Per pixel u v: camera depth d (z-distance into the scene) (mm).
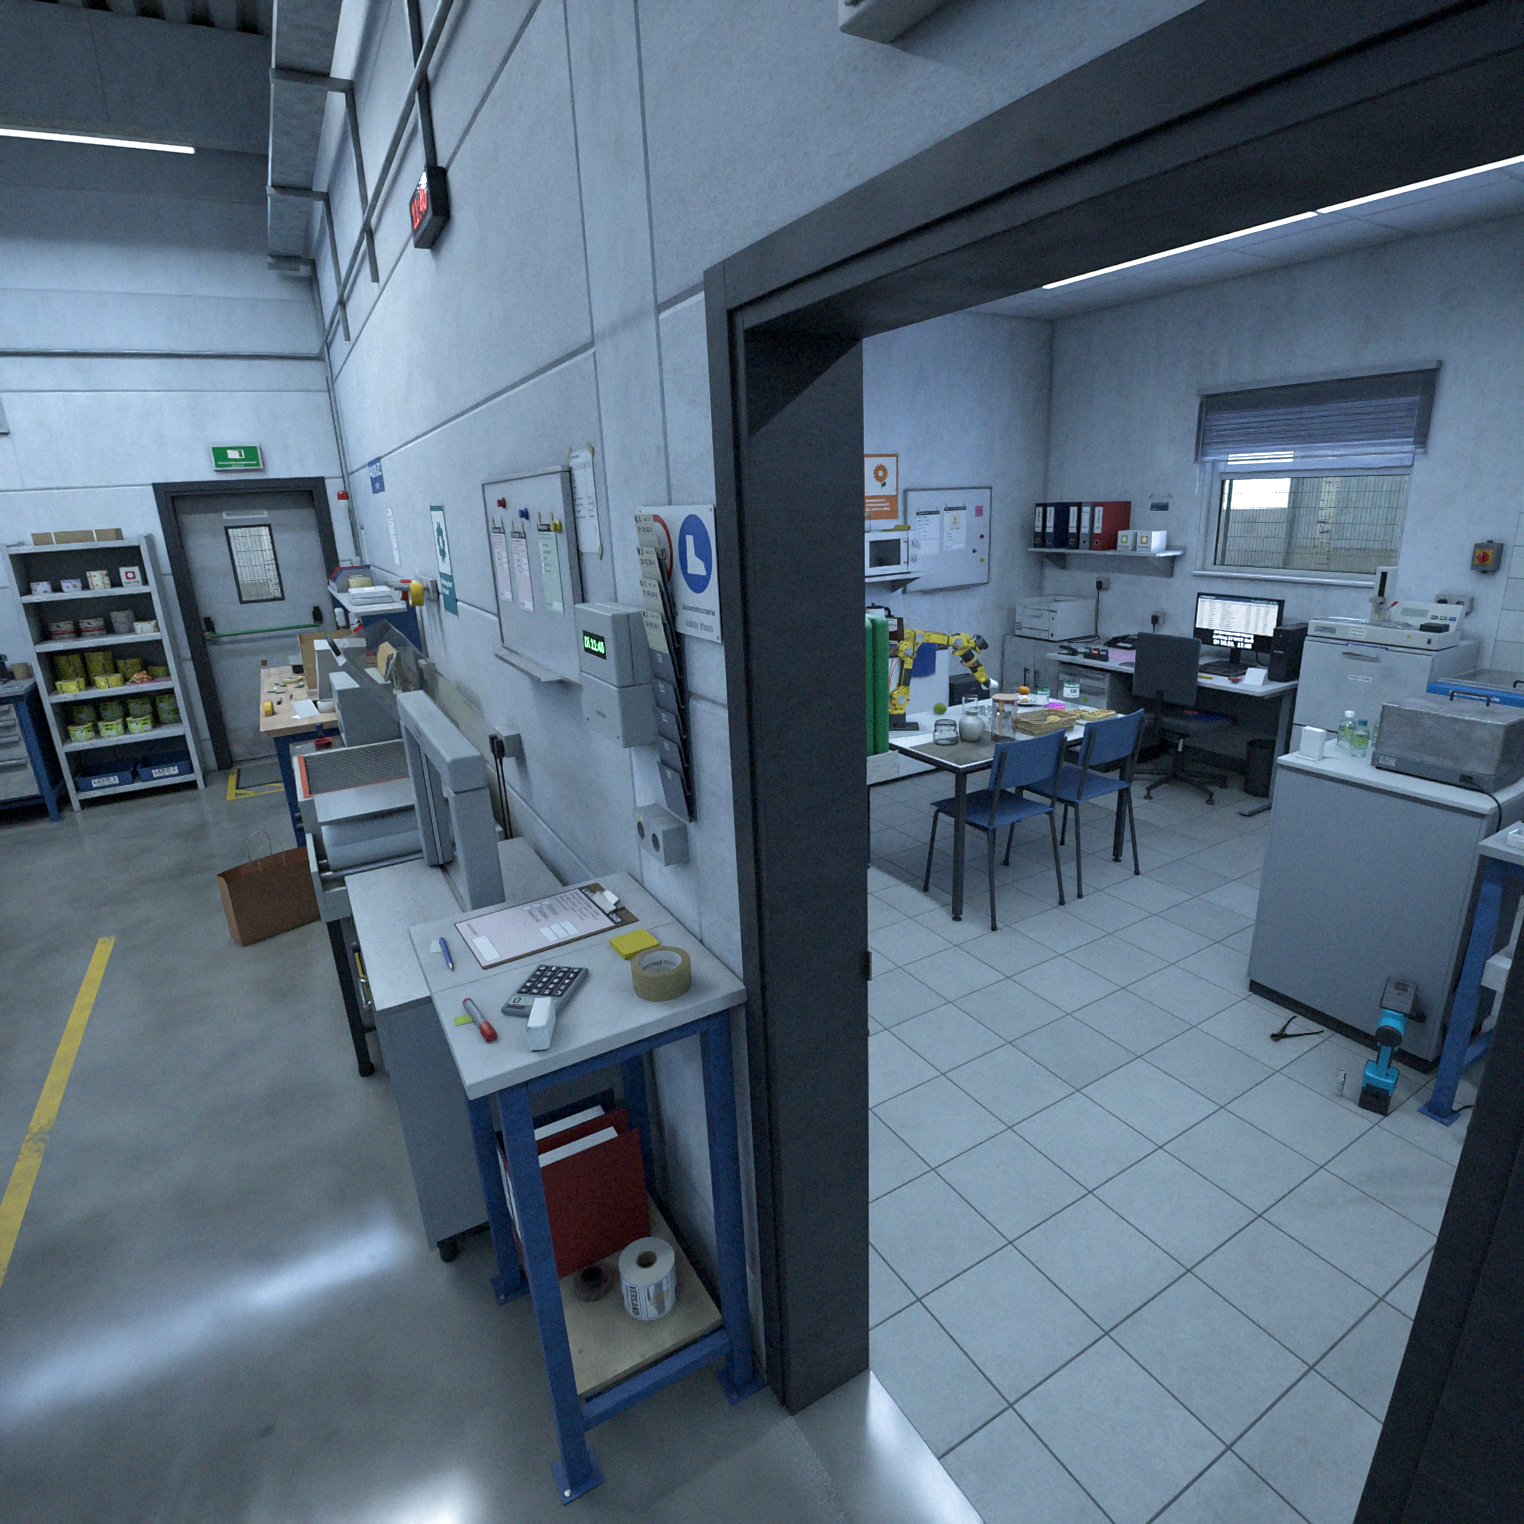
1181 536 5511
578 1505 1584
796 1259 1619
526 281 1866
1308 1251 2048
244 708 6641
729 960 1567
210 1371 1857
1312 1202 2190
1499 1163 527
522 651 2427
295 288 5998
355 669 2909
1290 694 4690
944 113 762
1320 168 592
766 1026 1478
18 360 5325
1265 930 3018
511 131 1778
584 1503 1587
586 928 1728
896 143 821
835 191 913
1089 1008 3076
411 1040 1921
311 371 6172
